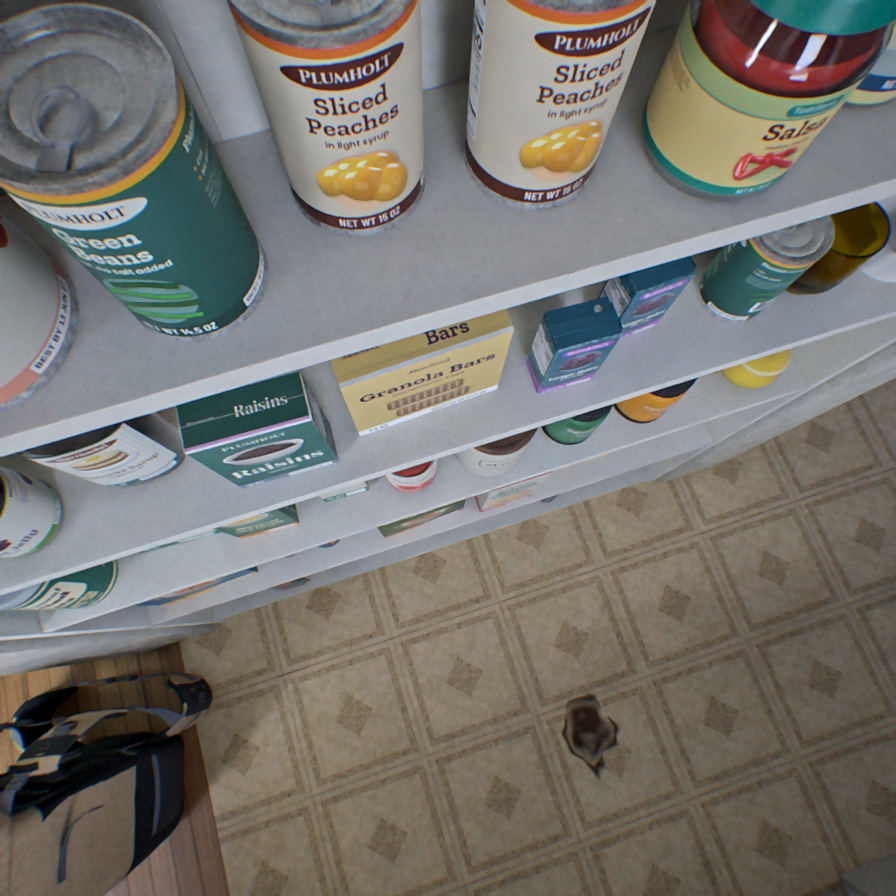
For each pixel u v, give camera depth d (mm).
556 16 213
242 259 268
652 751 1485
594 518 1635
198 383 289
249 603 1492
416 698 1510
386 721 1495
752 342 615
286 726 1489
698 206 317
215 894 1393
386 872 1409
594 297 626
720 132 275
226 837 1424
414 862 1415
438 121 329
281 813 1438
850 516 1646
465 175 320
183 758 1443
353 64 213
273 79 224
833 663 1545
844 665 1544
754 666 1540
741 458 1685
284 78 220
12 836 881
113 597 840
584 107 253
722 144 279
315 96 225
